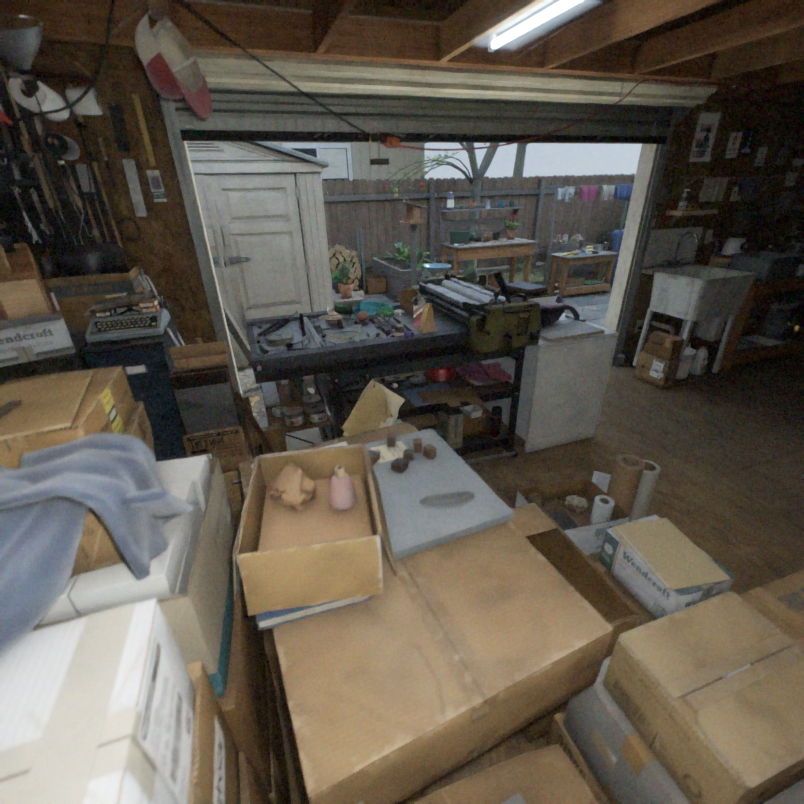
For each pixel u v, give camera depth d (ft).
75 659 1.348
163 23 4.031
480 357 7.658
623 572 5.027
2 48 4.392
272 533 2.752
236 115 7.457
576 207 29.632
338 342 6.938
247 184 11.839
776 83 9.142
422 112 8.383
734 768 2.202
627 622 3.781
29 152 6.673
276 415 7.532
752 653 2.732
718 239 12.681
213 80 6.548
